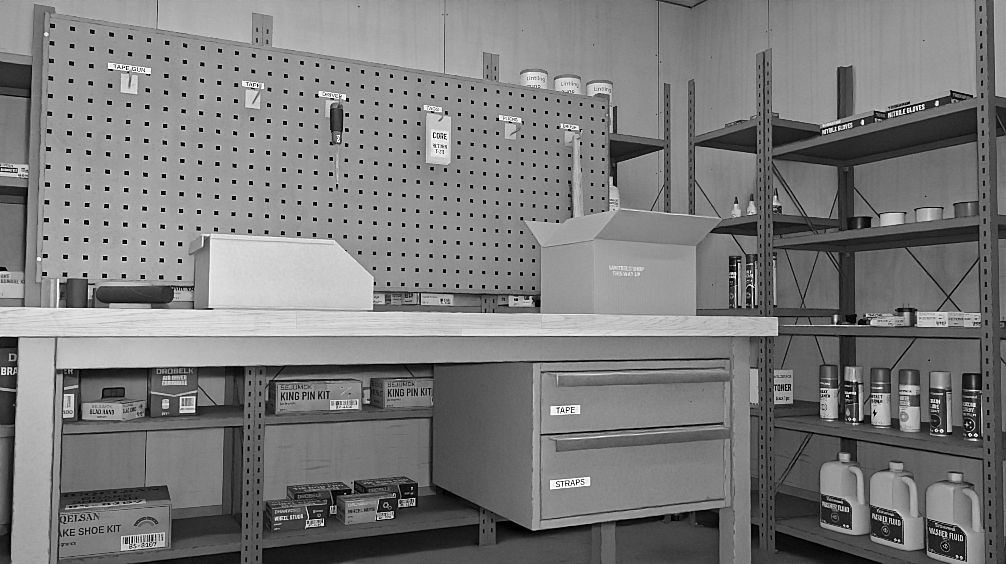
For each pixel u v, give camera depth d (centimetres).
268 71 196.3
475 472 182.1
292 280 145.1
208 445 325.9
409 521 315.3
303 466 342.4
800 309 335.0
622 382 165.1
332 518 319.2
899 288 326.2
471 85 220.4
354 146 205.2
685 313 194.5
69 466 303.8
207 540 285.9
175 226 185.7
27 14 303.0
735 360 182.6
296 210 198.1
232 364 135.1
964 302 301.8
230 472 327.1
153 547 272.9
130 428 270.3
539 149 229.2
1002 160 290.6
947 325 262.1
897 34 330.1
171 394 284.4
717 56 425.3
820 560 309.0
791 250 377.0
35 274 173.0
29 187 174.7
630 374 166.1
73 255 176.2
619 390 168.8
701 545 328.8
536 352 160.8
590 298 182.6
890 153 326.6
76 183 177.0
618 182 419.4
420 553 314.5
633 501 169.4
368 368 356.5
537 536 340.8
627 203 421.4
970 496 263.0
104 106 180.0
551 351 162.4
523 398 163.1
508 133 224.7
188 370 287.1
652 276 189.9
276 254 144.1
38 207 173.6
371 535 305.6
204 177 188.9
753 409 330.0
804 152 331.0
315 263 147.1
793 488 372.3
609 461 167.1
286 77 198.2
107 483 309.3
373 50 362.8
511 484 166.7
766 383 324.7
